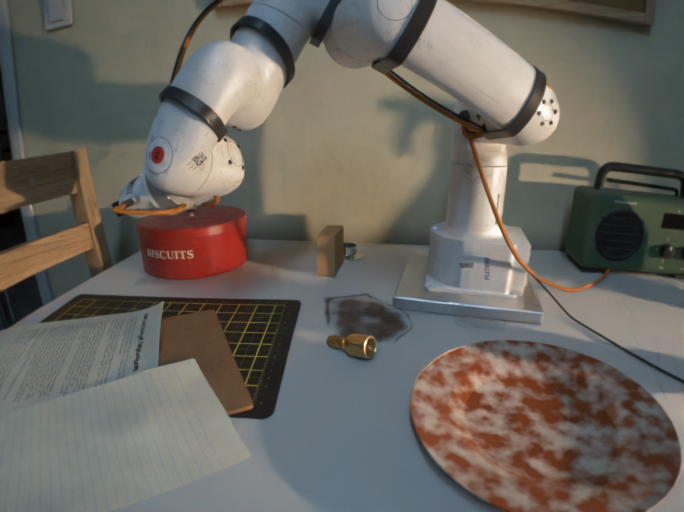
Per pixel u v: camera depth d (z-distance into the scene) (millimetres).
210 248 611
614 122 698
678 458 224
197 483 245
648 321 470
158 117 360
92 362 363
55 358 363
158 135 358
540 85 365
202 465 261
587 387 330
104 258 679
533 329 464
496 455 267
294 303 529
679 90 655
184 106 349
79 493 219
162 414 301
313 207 822
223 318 482
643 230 598
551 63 677
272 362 393
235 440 287
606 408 302
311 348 426
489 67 346
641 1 597
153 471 249
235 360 394
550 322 480
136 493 229
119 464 250
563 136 721
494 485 228
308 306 527
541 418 304
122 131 803
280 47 382
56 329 425
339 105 748
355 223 825
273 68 394
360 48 359
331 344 420
